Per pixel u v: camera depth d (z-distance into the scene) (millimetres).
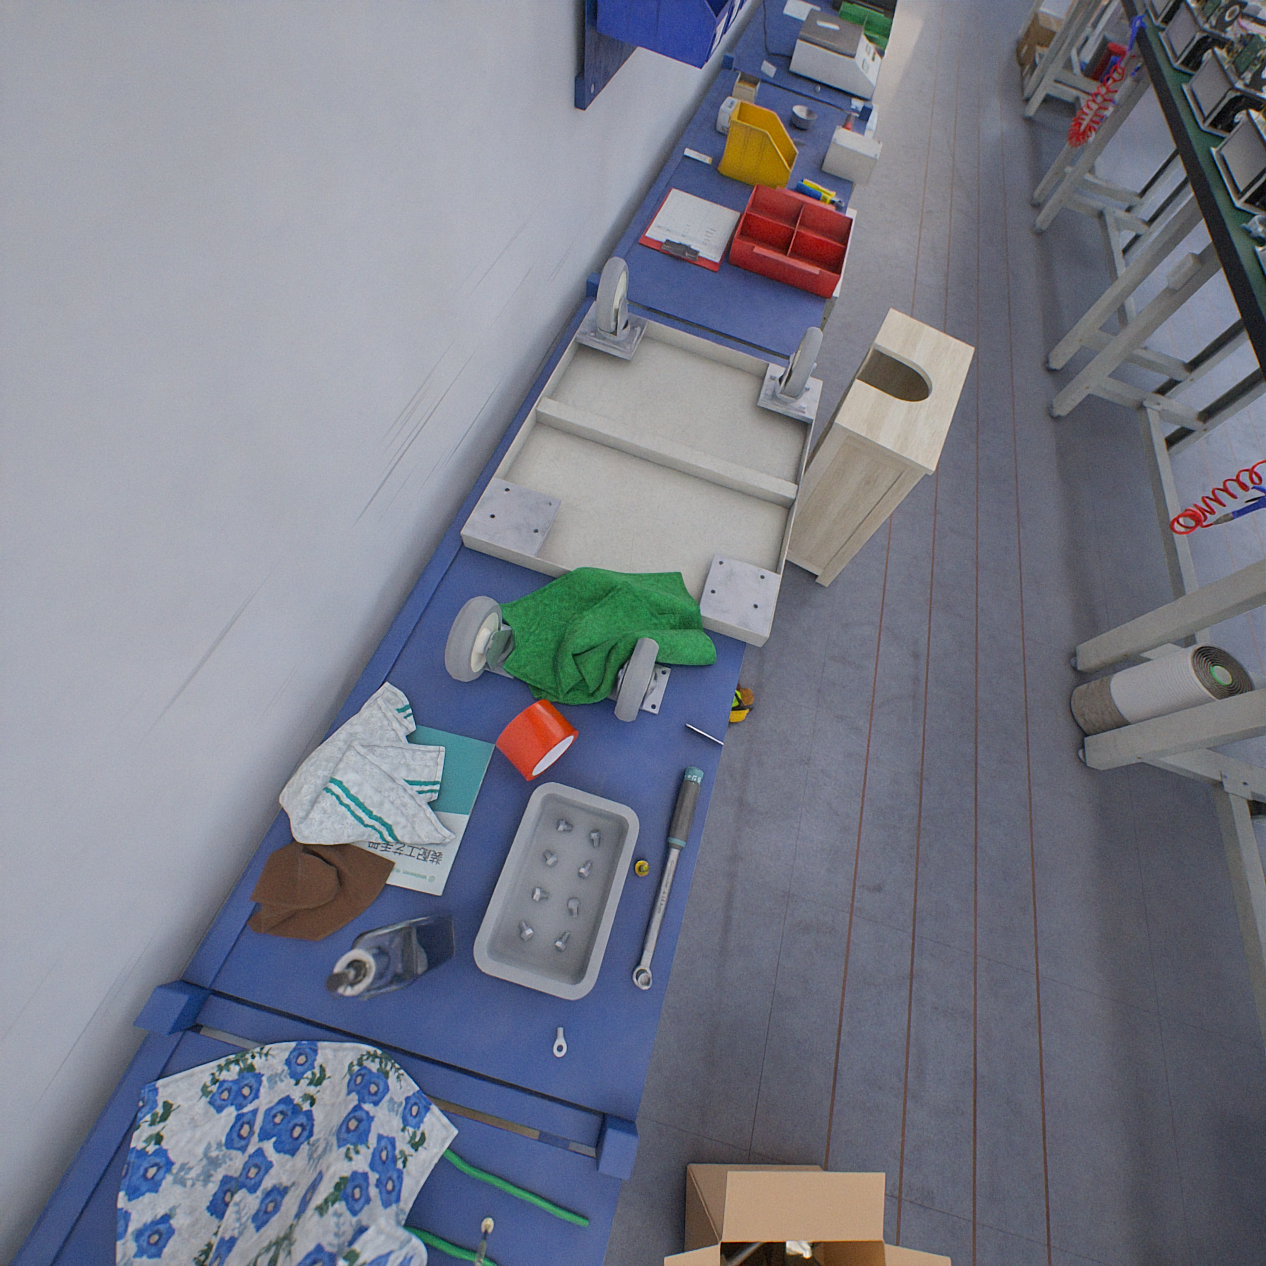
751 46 1980
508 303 963
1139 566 2166
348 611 781
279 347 520
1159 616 1616
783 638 1744
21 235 319
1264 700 1278
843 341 2478
